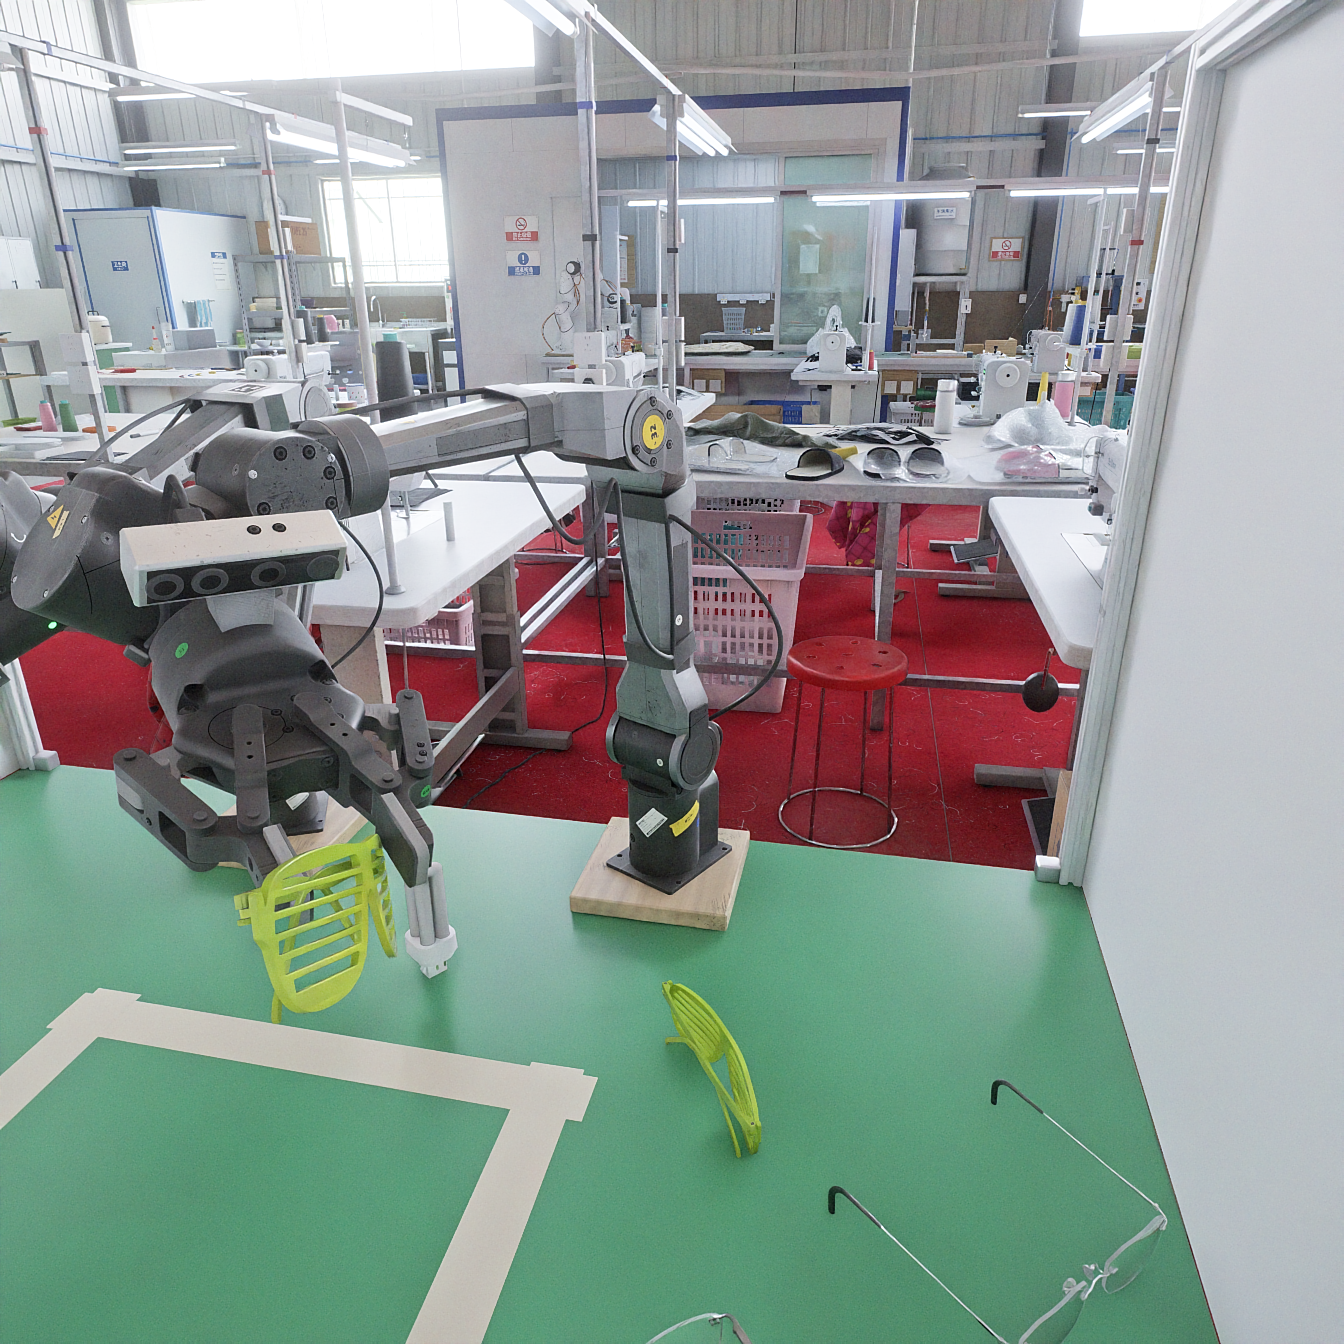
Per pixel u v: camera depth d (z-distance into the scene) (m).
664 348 3.925
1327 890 0.426
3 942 0.825
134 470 0.721
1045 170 9.807
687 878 0.866
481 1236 0.565
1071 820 0.863
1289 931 0.460
